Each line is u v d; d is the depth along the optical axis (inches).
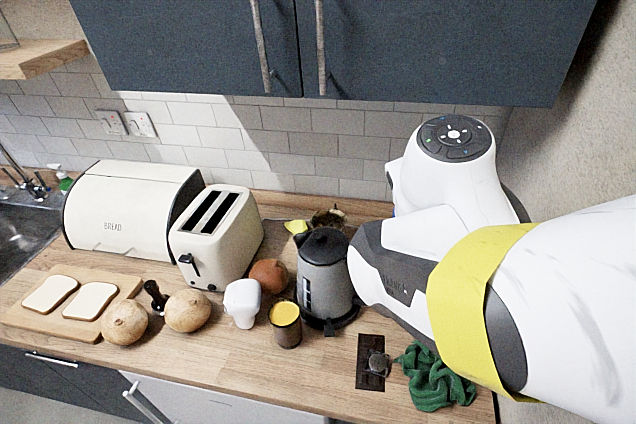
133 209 39.20
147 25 22.30
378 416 26.92
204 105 39.70
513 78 19.78
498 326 5.70
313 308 31.63
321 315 31.88
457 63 19.88
